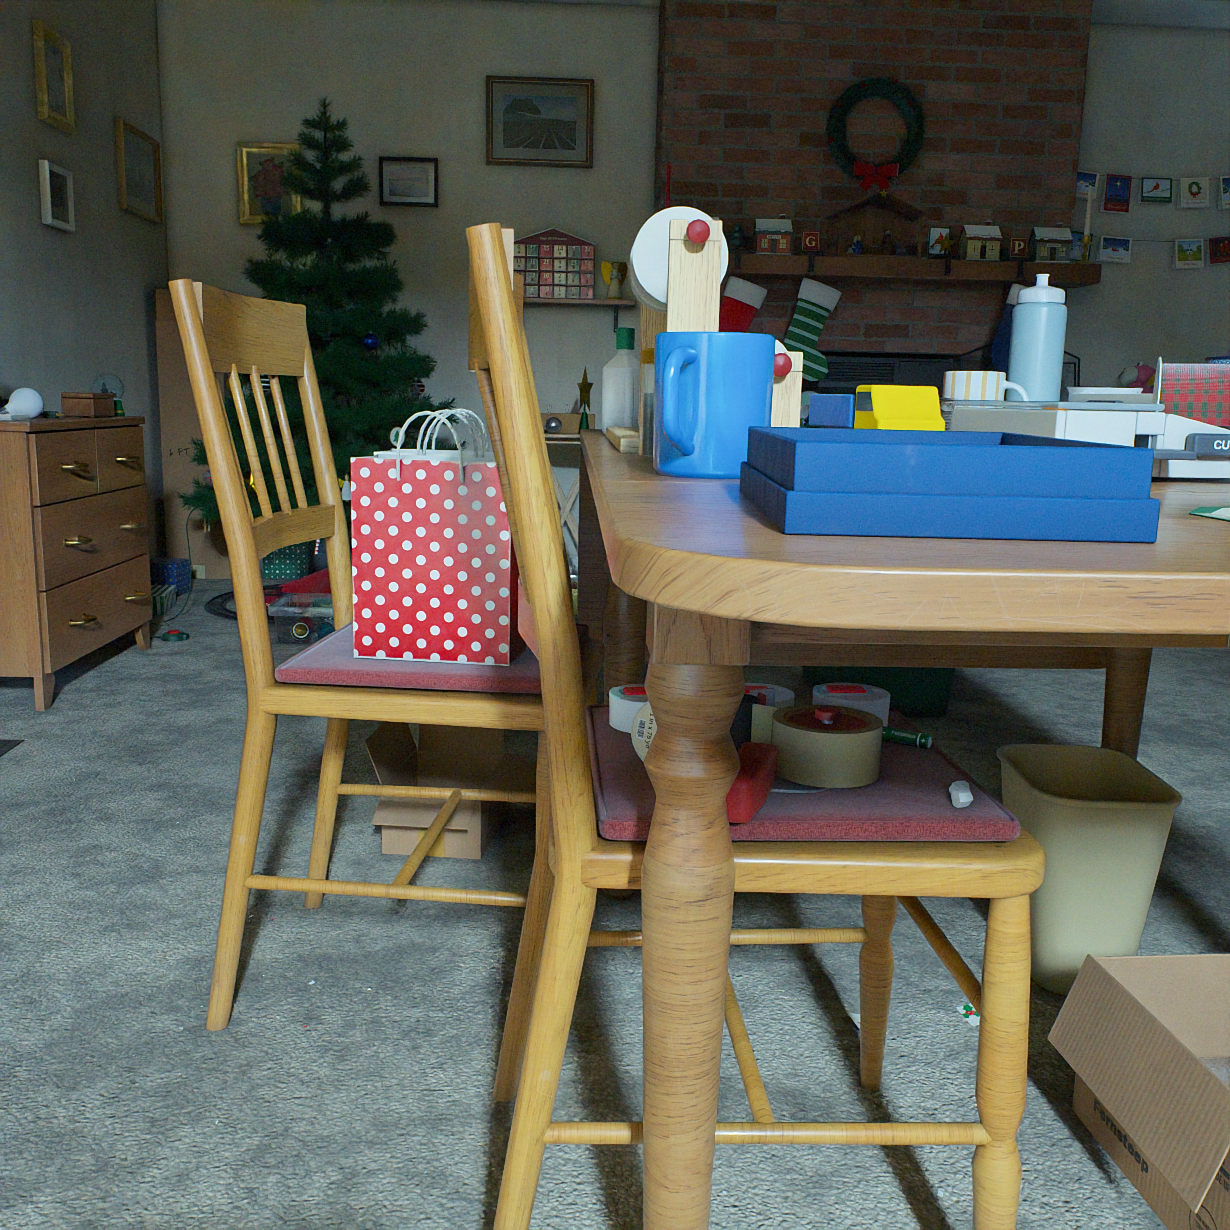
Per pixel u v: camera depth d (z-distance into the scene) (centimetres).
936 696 308.8
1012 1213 100.9
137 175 471.7
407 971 168.1
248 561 140.9
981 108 476.0
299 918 184.1
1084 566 40.9
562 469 536.4
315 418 173.0
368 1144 129.3
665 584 43.2
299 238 417.9
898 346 491.7
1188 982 136.9
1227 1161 109.0
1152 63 515.8
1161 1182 119.9
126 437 345.3
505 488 96.9
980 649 198.7
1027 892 95.9
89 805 231.4
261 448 413.1
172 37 496.2
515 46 502.9
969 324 491.6
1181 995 137.2
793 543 45.4
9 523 288.2
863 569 39.8
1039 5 469.9
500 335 86.1
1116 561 42.4
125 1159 125.8
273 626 408.9
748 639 81.4
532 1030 97.5
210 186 507.6
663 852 85.2
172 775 250.4
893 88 467.1
